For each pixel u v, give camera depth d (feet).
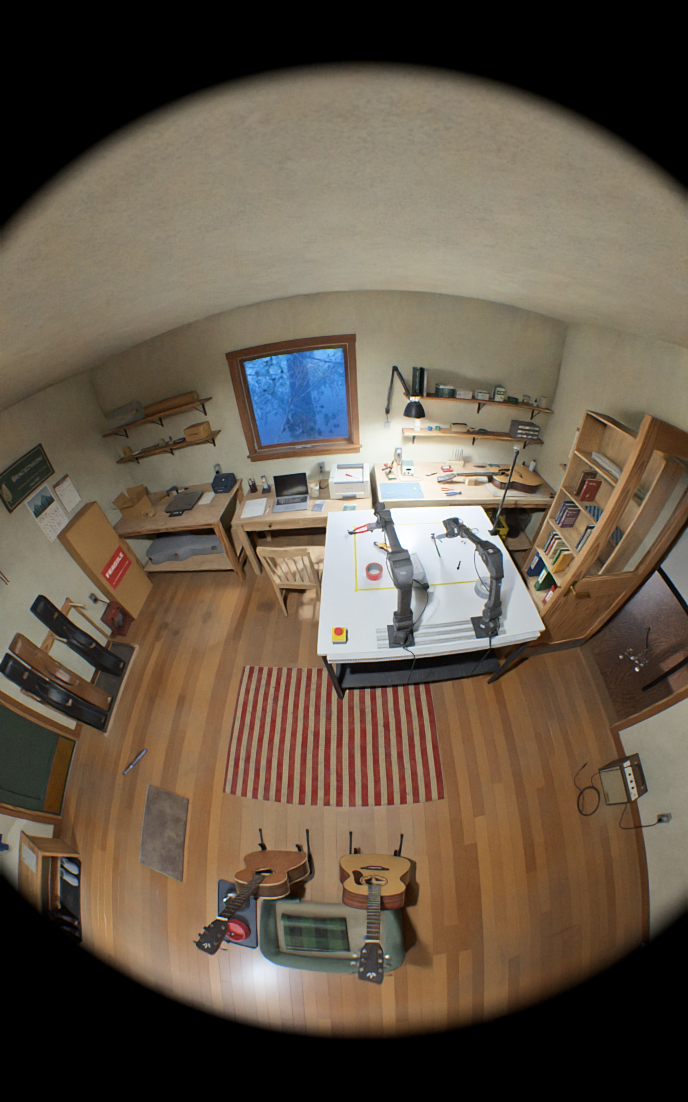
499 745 4.940
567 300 2.917
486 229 1.326
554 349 5.693
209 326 5.254
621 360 3.723
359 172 0.680
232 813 3.905
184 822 3.475
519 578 4.974
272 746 5.197
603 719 4.727
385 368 6.573
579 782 3.761
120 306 1.891
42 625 4.083
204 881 2.482
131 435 7.081
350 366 6.473
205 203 0.703
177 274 1.781
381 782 4.614
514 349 5.916
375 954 0.776
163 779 4.169
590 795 3.419
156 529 7.254
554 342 5.538
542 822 3.334
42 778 2.341
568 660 6.218
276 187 0.750
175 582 9.010
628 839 2.109
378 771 4.804
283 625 7.728
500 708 5.609
